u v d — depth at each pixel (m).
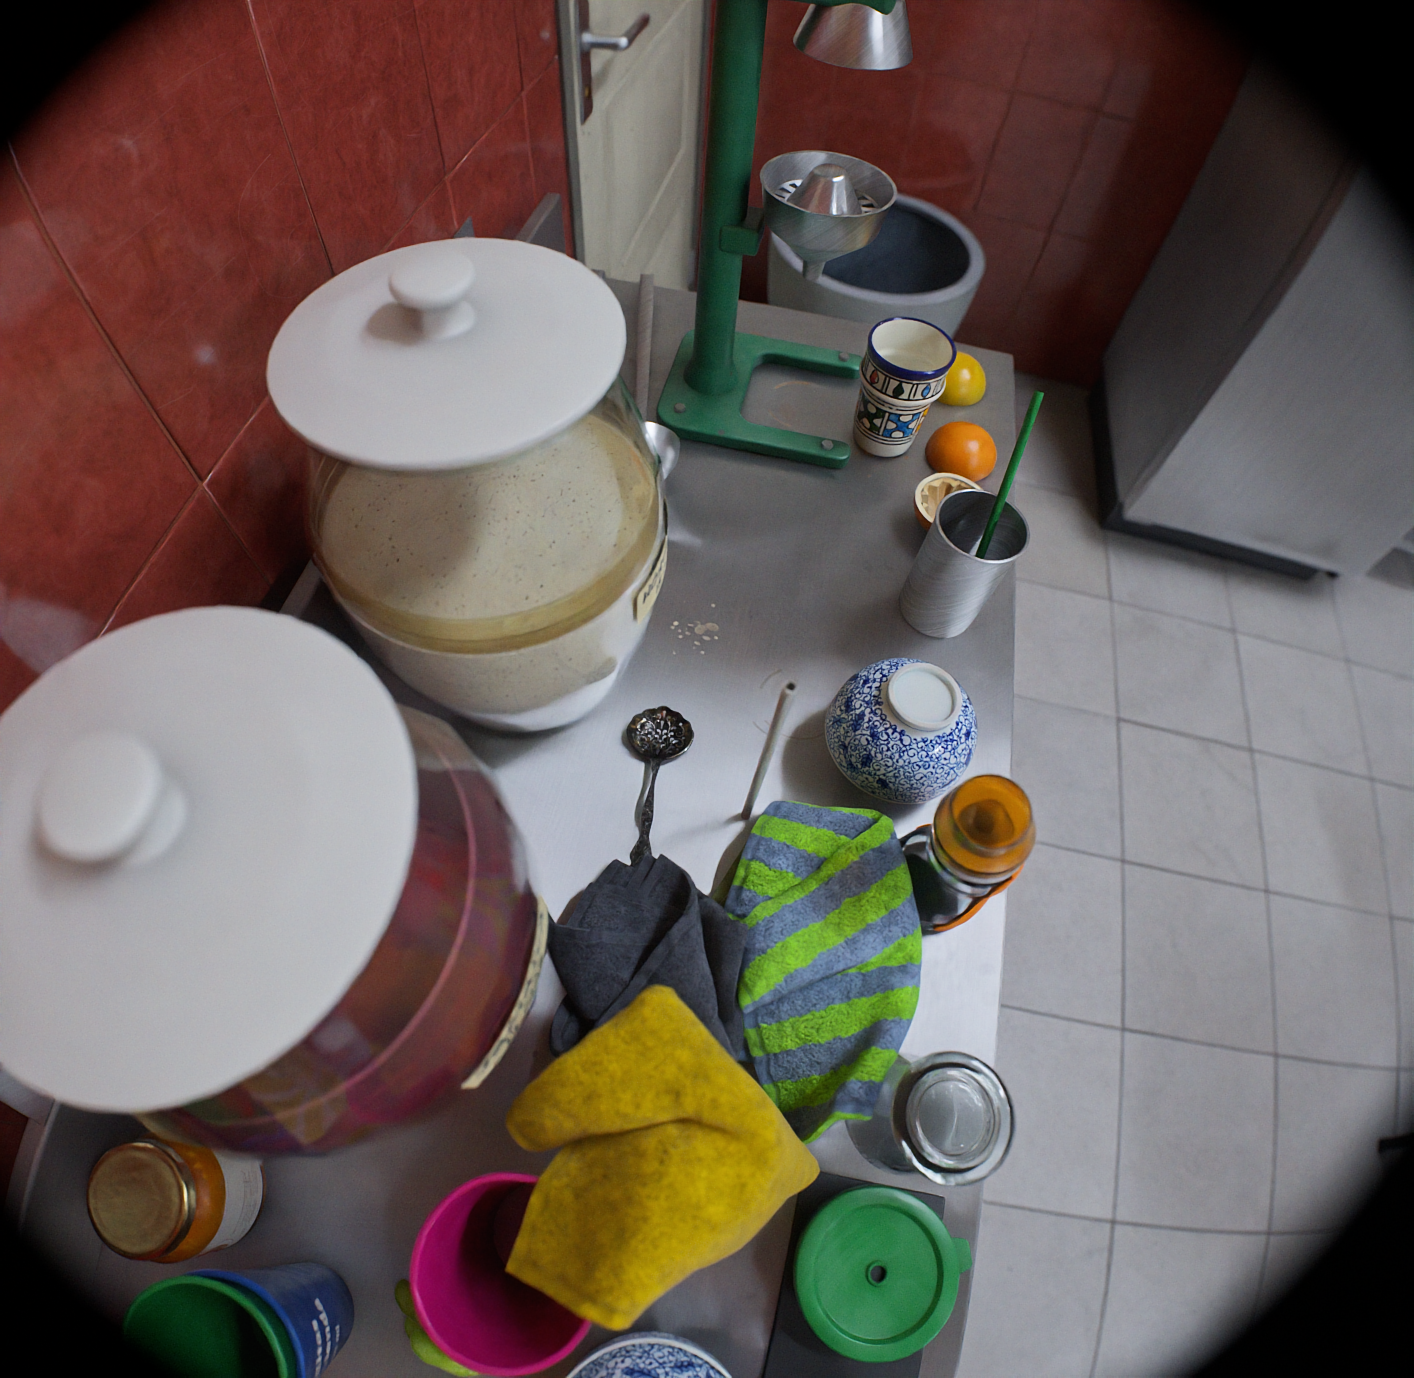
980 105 1.564
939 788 0.532
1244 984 1.317
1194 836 1.462
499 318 0.370
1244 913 1.385
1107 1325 1.042
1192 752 1.555
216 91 0.377
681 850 0.558
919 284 1.898
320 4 0.428
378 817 0.250
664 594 0.671
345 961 0.228
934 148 1.676
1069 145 1.583
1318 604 1.771
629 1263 0.297
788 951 0.462
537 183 0.857
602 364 0.365
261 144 0.428
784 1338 0.407
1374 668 1.685
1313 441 1.376
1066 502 1.892
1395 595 1.802
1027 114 1.552
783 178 0.624
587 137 0.980
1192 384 1.453
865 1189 0.419
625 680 0.627
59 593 0.374
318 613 0.554
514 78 0.725
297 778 0.250
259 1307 0.304
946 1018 0.506
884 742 0.517
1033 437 2.005
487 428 0.339
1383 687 1.656
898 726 0.513
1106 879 1.416
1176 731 1.579
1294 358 1.246
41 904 0.224
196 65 0.354
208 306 0.429
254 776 0.249
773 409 0.792
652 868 0.526
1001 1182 1.158
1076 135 1.559
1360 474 1.399
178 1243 0.347
